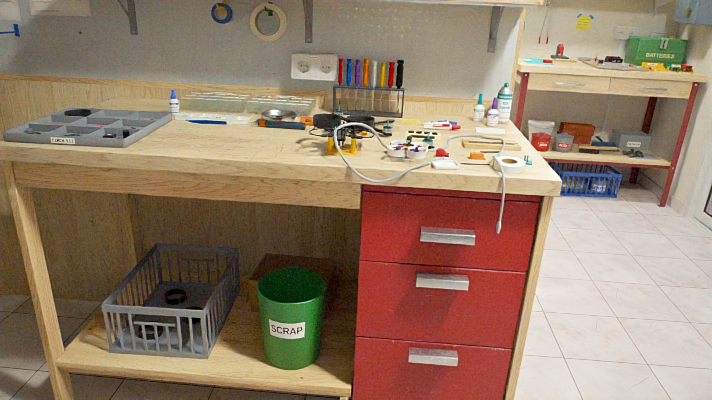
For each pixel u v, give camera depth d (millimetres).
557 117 3802
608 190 3683
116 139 1254
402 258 1312
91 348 1584
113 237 2036
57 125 1355
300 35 1701
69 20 1739
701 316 2248
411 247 1299
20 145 1254
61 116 1449
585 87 3201
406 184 1207
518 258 1288
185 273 2019
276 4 1671
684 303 2341
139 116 1538
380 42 1690
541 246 1263
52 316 1499
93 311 2102
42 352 1857
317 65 1687
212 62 1755
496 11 1623
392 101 1757
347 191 1255
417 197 1249
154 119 1530
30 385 1704
